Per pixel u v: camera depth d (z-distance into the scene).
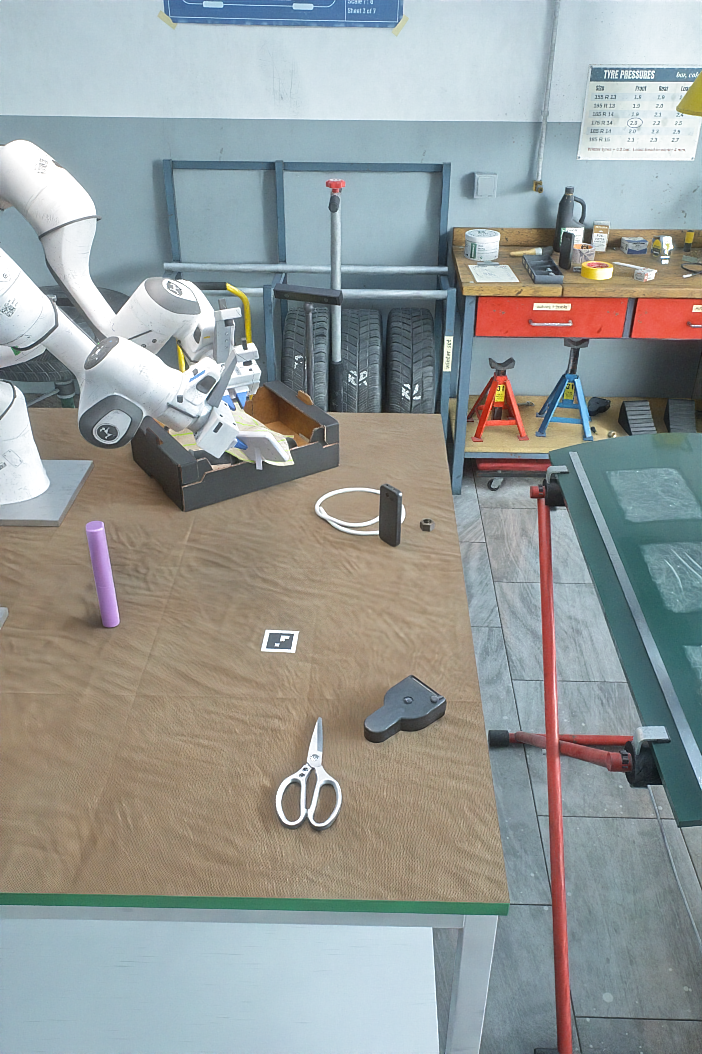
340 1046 1.521
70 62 3.273
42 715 1.407
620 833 2.185
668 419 3.602
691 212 3.500
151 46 3.240
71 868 1.170
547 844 2.156
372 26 3.185
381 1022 1.556
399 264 3.629
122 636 1.574
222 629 1.593
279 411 2.301
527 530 3.363
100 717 1.404
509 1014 1.806
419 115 3.339
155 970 1.633
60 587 1.697
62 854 1.188
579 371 3.853
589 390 3.898
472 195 3.483
